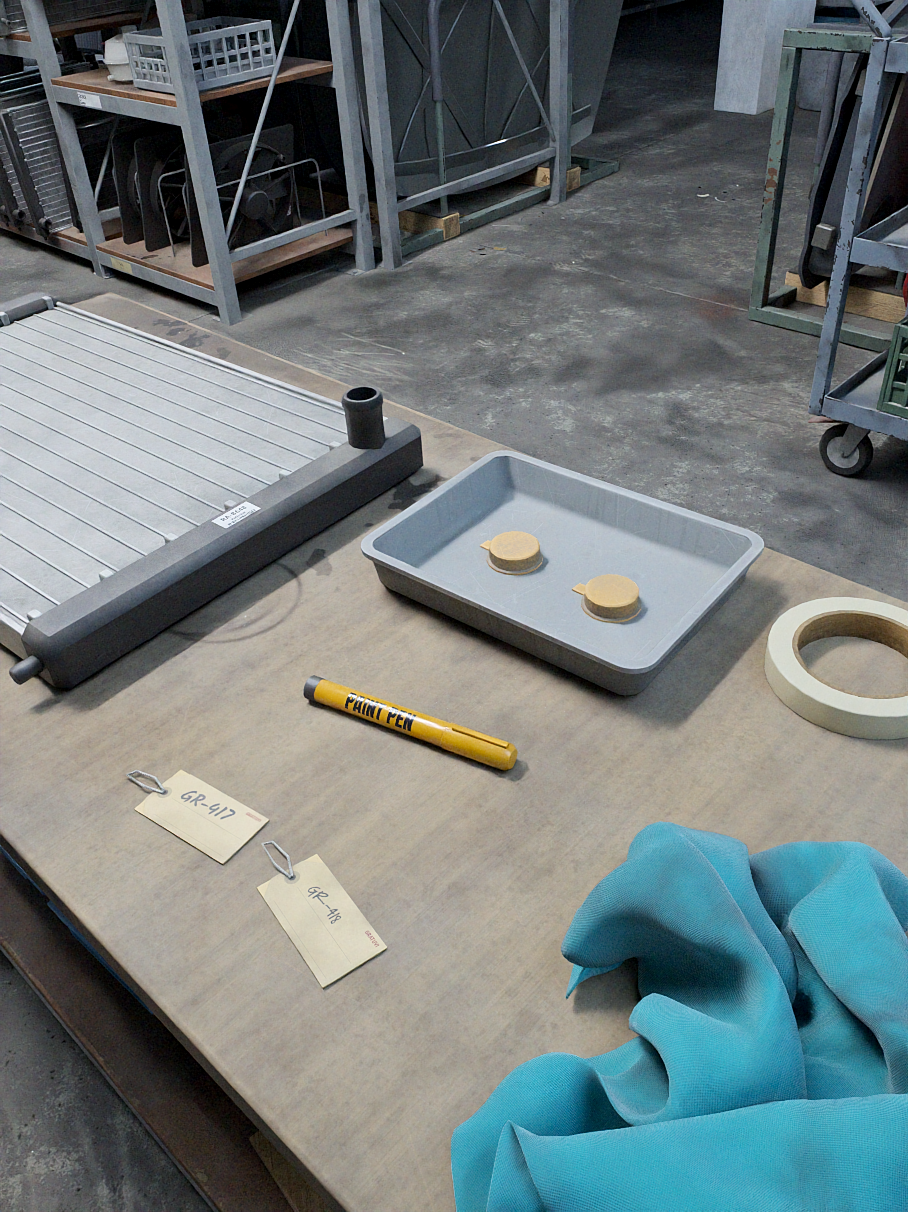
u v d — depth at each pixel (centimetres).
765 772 55.3
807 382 269.4
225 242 310.1
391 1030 44.5
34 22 317.6
